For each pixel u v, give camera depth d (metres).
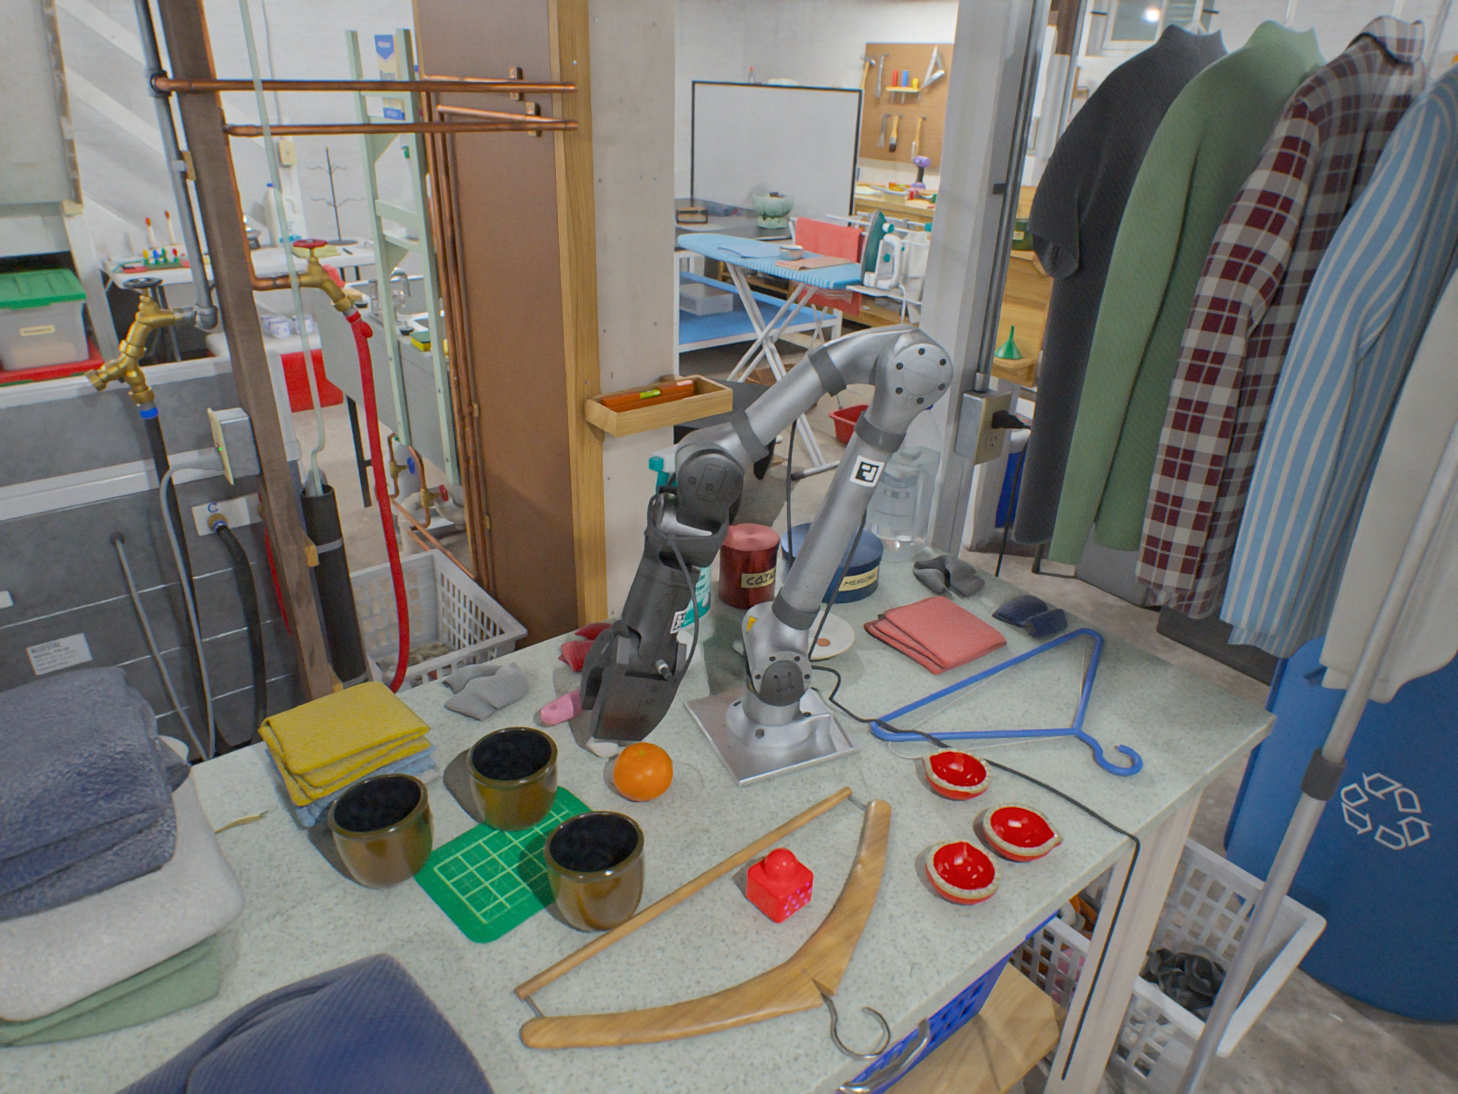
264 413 1.504
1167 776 1.047
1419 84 1.104
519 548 2.400
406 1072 0.680
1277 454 1.060
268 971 0.790
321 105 5.483
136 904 0.703
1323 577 1.163
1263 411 1.149
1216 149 1.078
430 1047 0.699
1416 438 0.948
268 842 0.920
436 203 2.190
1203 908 2.014
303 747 0.958
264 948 0.810
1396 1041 1.738
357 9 5.407
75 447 1.593
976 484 3.385
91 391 1.578
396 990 0.732
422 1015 0.720
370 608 2.711
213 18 5.000
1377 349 1.016
